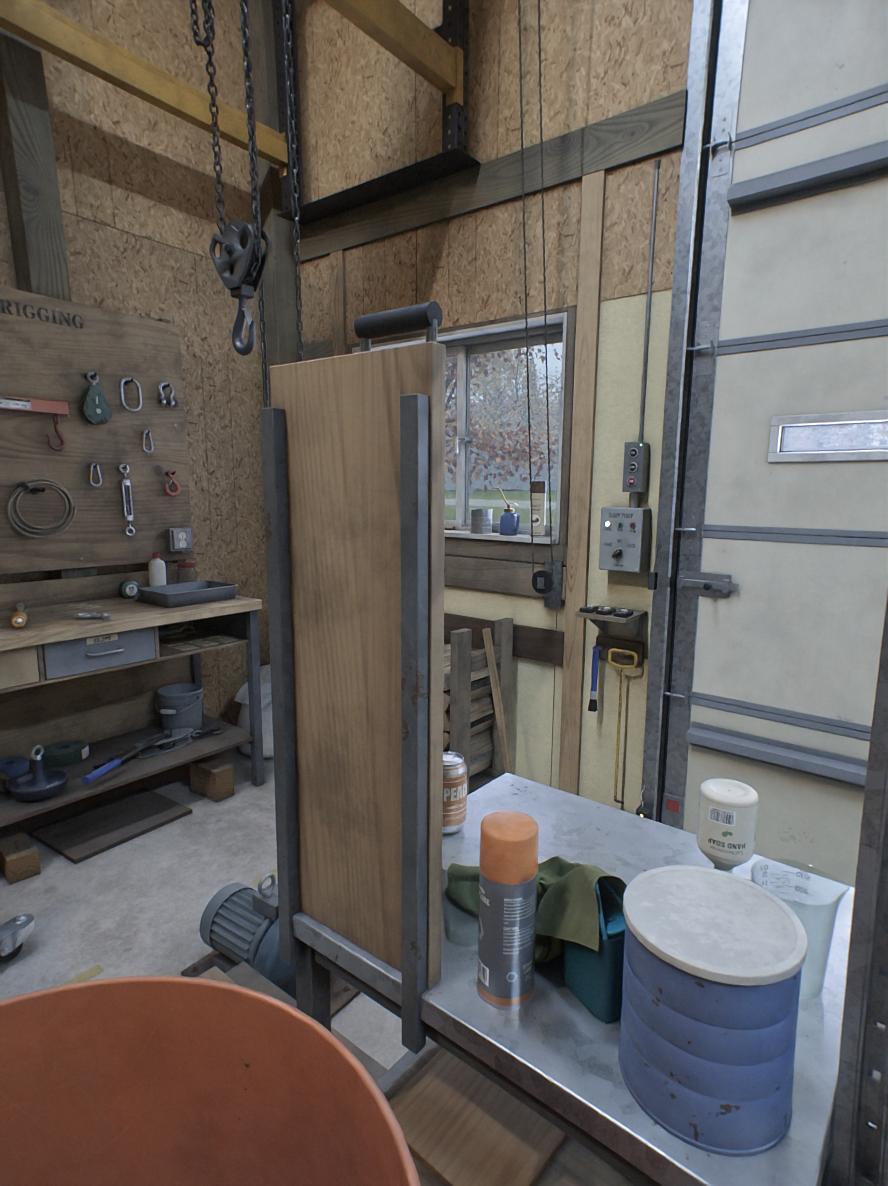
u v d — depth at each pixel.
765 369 2.168
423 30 2.462
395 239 3.109
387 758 0.755
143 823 2.685
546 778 2.972
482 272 2.842
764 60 2.076
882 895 0.591
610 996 0.712
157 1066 0.659
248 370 3.521
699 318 2.268
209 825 2.706
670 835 1.102
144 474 2.997
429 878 0.737
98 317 2.784
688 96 2.266
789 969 0.565
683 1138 0.595
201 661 3.493
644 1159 0.596
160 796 2.914
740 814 0.859
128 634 2.522
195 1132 0.665
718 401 2.268
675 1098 0.595
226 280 1.550
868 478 2.032
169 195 3.113
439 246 2.962
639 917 0.628
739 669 2.337
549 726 2.928
